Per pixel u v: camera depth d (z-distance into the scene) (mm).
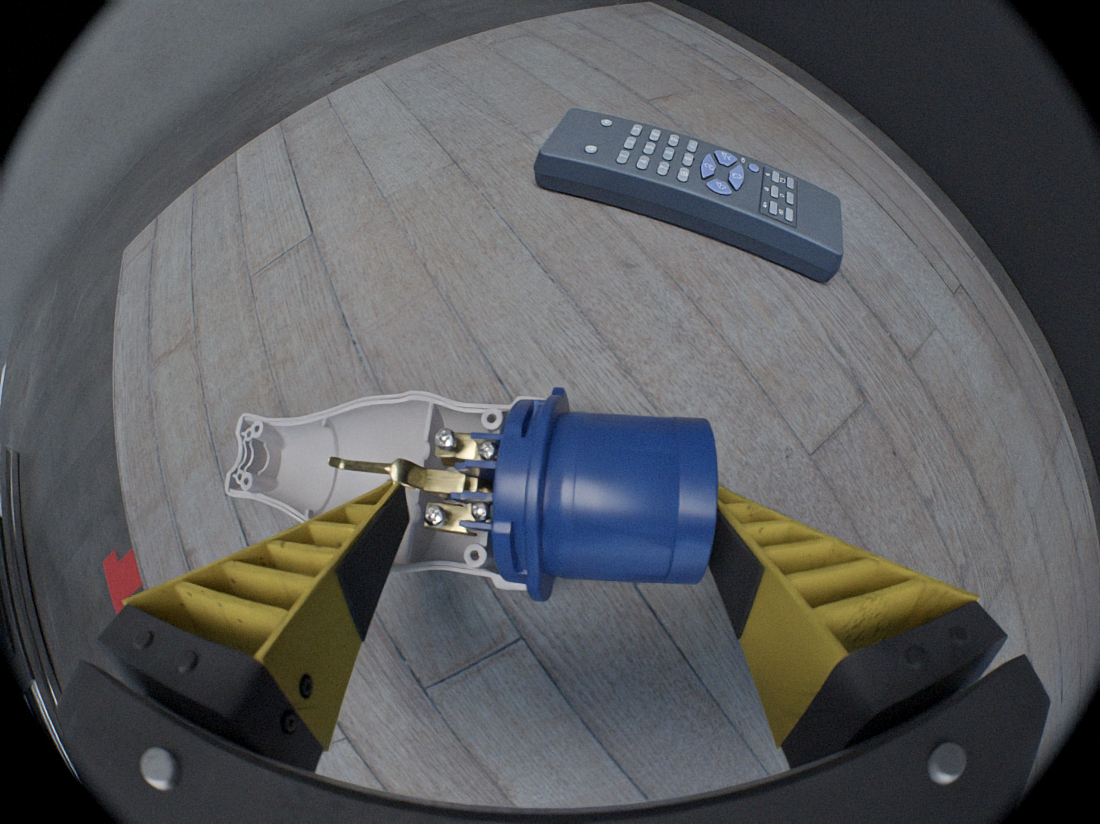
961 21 91
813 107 228
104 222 227
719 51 250
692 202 165
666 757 115
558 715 121
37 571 119
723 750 114
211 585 64
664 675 125
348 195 195
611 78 227
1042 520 129
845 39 194
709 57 245
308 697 54
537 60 237
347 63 258
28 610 97
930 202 201
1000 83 100
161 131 270
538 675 126
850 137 218
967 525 135
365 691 123
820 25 202
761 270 175
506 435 101
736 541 89
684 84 227
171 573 132
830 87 243
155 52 178
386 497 107
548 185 185
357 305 172
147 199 224
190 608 57
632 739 118
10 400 167
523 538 95
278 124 230
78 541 133
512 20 270
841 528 139
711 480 92
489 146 203
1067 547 120
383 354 164
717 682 123
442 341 165
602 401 156
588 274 174
